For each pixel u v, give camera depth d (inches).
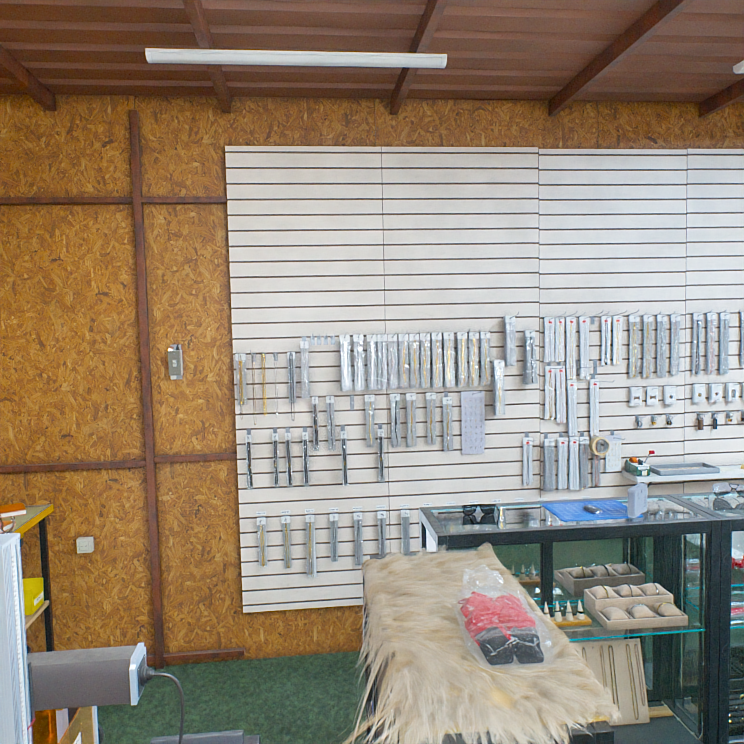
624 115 142.07
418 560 80.12
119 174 132.00
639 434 145.80
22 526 116.08
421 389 139.92
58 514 135.34
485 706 48.91
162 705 125.08
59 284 132.25
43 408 133.58
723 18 104.16
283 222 134.49
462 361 138.29
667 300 144.83
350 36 106.58
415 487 141.26
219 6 96.16
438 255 138.32
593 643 100.59
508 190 138.93
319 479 138.94
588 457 144.92
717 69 124.55
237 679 133.63
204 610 139.88
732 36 110.02
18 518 120.41
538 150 139.16
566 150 139.65
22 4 93.69
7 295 131.35
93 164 131.35
